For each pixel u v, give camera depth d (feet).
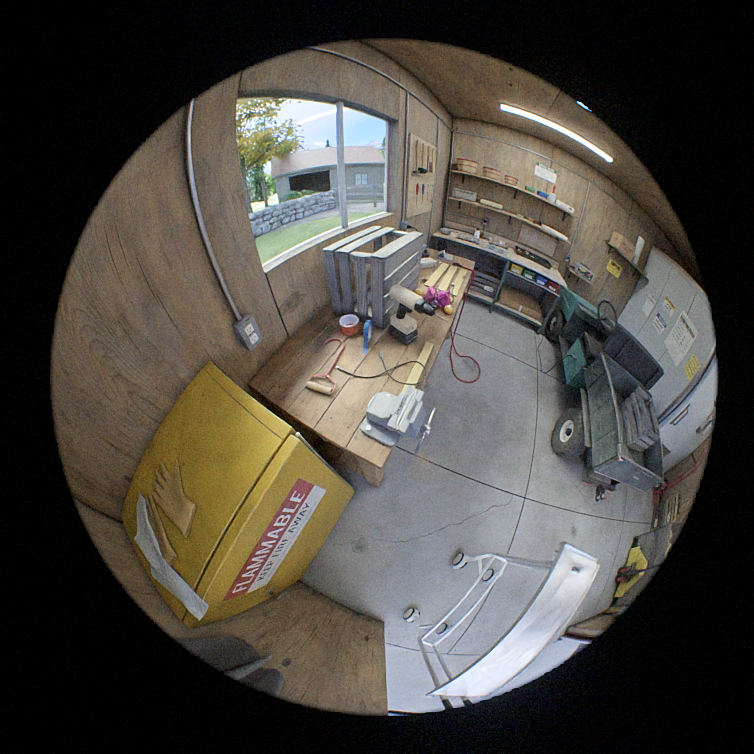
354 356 2.810
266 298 2.327
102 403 0.526
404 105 1.768
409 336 2.812
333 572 3.126
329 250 2.441
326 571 3.125
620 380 3.391
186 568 0.565
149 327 0.996
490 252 6.431
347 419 2.267
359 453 2.040
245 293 1.992
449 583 2.924
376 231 3.202
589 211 3.534
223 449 1.274
